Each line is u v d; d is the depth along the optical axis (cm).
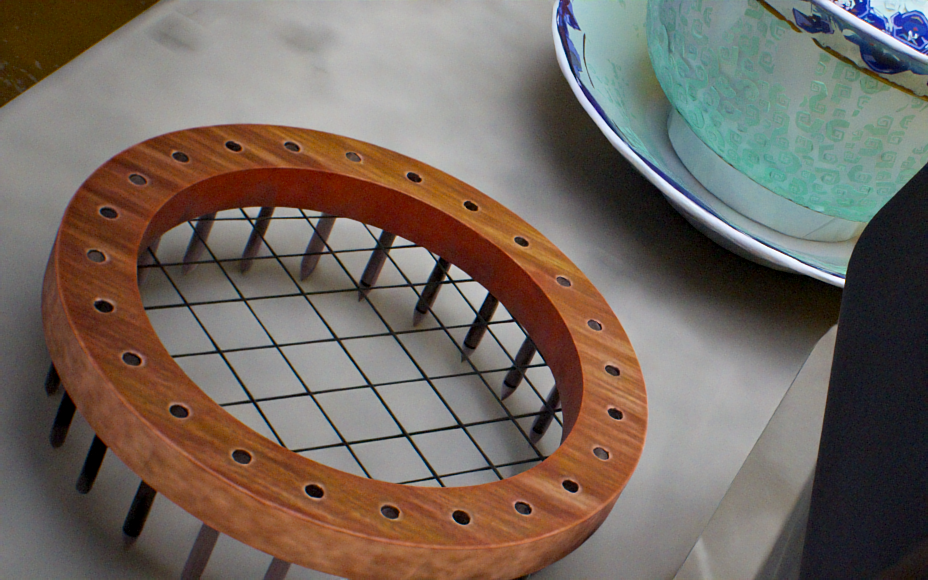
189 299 31.0
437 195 31.3
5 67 117.7
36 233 30.5
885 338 10.6
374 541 24.8
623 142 36.1
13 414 27.5
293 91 36.7
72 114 33.1
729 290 38.5
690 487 33.3
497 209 31.8
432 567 25.4
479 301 34.5
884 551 9.4
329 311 32.4
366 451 30.2
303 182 30.4
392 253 34.3
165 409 24.9
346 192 30.8
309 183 30.4
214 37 36.8
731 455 34.5
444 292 34.2
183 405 25.1
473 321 32.4
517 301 31.0
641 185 39.9
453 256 31.4
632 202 39.3
